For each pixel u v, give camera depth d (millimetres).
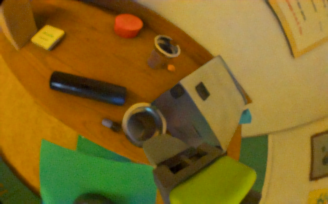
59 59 201
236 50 360
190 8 289
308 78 226
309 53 153
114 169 307
